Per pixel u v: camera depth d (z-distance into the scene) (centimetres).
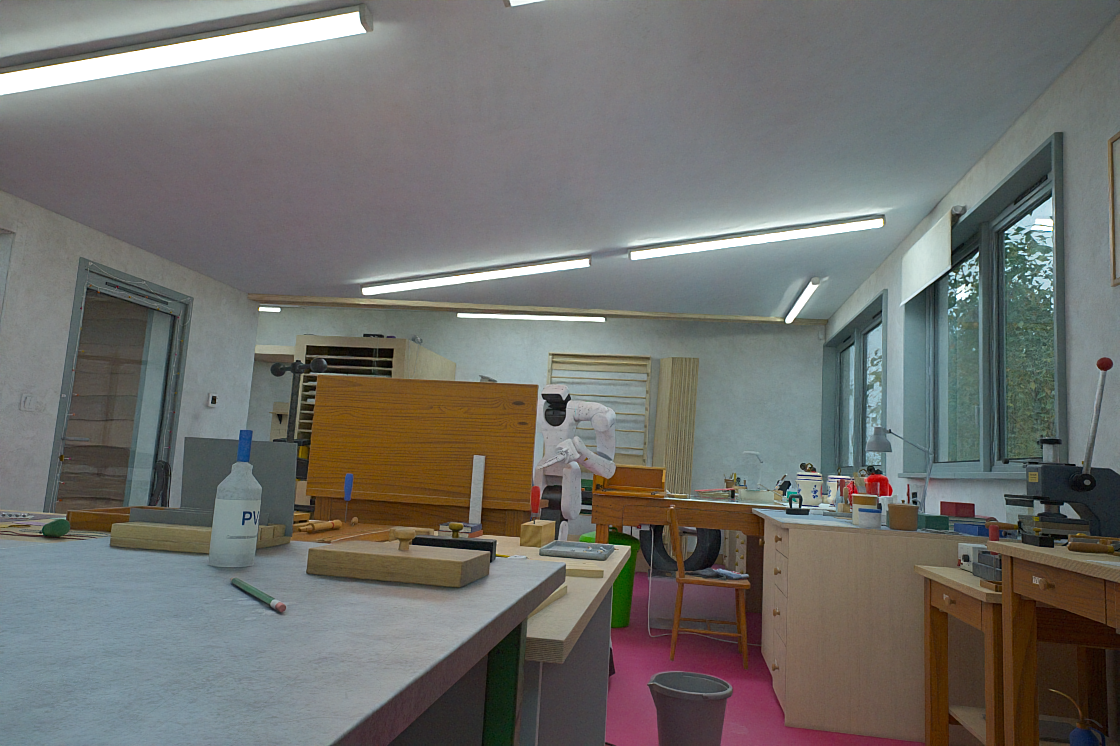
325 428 311.8
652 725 316.4
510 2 255.8
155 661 51.4
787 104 361.2
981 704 316.4
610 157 401.6
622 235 531.1
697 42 302.5
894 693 321.8
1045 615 243.0
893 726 320.3
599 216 489.0
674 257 596.2
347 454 309.0
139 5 252.8
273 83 304.6
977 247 490.2
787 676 328.9
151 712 41.7
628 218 497.7
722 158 416.2
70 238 420.8
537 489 257.3
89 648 53.8
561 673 262.6
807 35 304.9
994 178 429.8
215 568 91.8
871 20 298.9
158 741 37.7
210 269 525.2
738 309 811.3
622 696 354.1
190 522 110.7
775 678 362.3
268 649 56.0
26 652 52.0
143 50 271.0
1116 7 307.1
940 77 349.4
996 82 359.5
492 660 105.5
